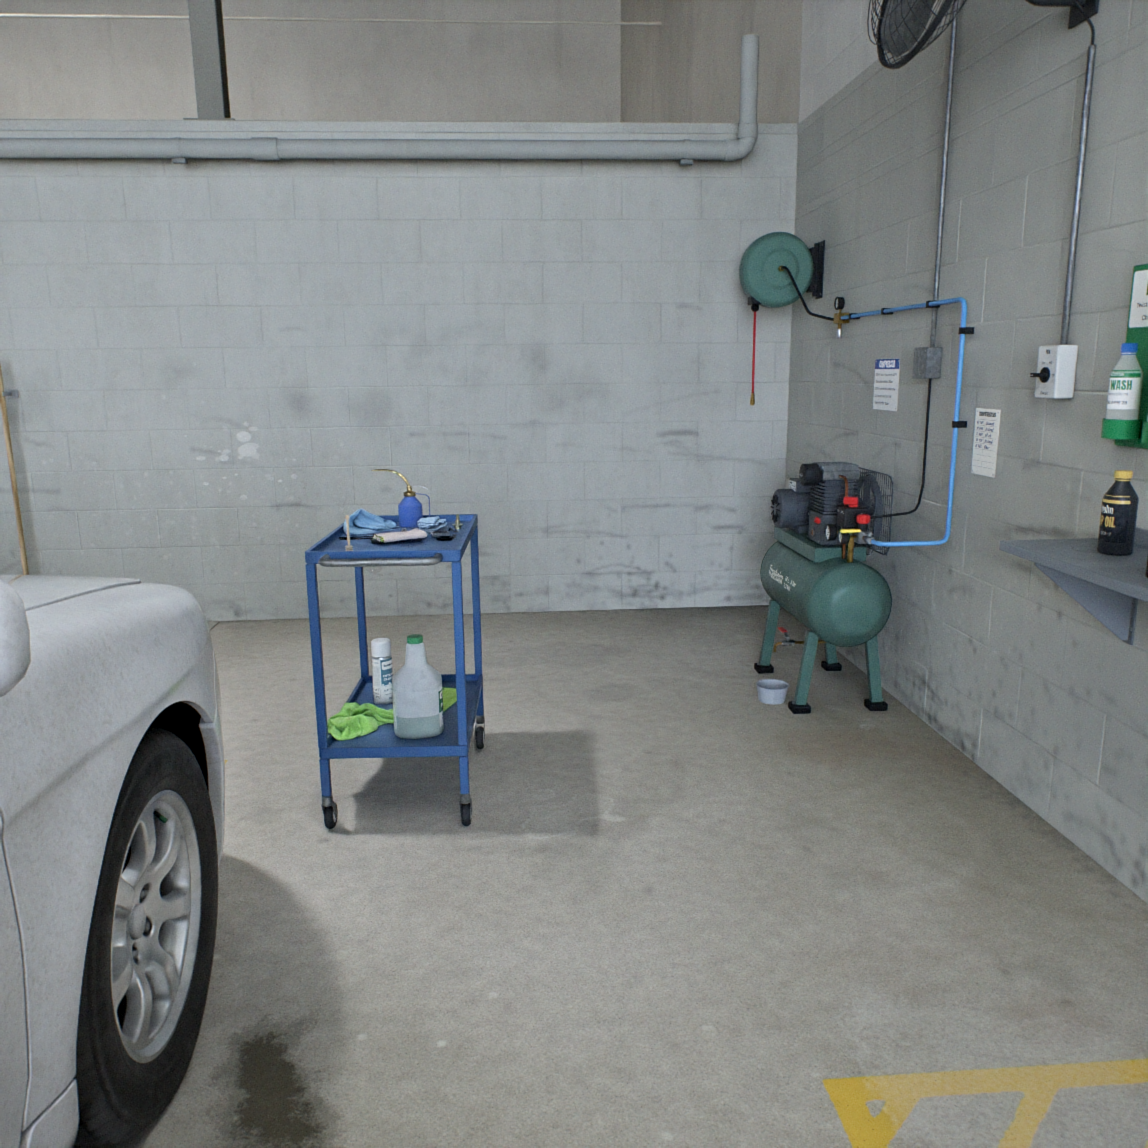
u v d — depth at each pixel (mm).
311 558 2569
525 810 2874
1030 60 2739
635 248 4877
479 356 4935
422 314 4871
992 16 2940
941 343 3332
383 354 4899
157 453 4923
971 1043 1863
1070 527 2607
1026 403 2808
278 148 4470
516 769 3171
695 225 4874
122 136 4599
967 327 3091
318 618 2611
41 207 4640
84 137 4588
